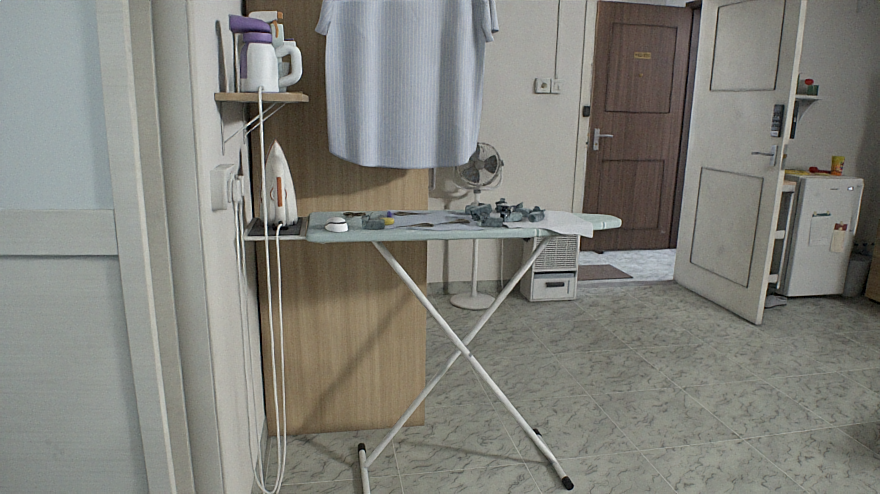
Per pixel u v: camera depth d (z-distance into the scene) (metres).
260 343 2.136
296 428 2.213
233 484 1.451
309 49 1.900
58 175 0.973
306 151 1.977
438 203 3.770
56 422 1.079
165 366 1.169
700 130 3.910
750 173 3.446
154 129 1.062
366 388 2.225
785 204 3.857
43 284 1.014
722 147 3.692
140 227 0.996
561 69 3.705
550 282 3.770
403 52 1.751
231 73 1.598
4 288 1.010
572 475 2.006
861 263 3.913
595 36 4.723
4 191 0.971
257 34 1.363
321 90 1.938
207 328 1.194
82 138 0.962
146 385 1.066
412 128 1.812
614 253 5.105
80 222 0.987
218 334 1.332
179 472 1.229
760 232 3.377
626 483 1.963
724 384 2.689
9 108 0.940
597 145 4.918
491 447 2.168
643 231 5.196
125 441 1.099
